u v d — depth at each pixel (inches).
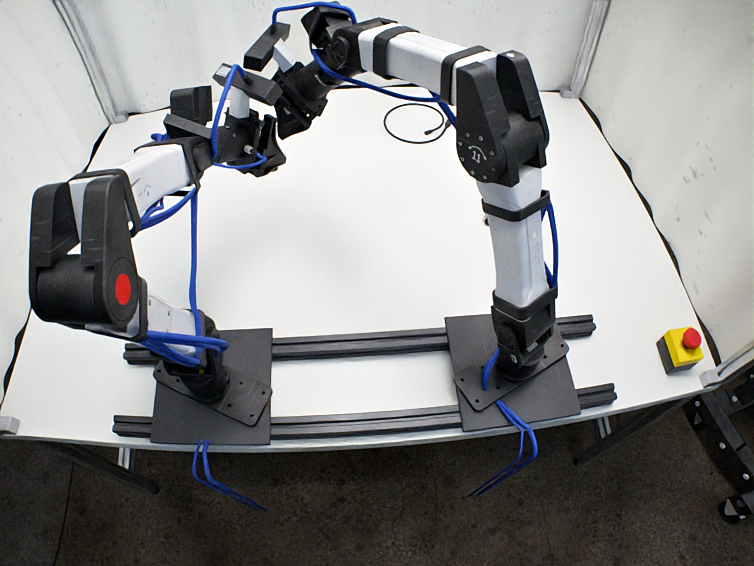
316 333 30.55
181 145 18.99
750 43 23.41
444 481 50.56
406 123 43.71
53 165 34.71
